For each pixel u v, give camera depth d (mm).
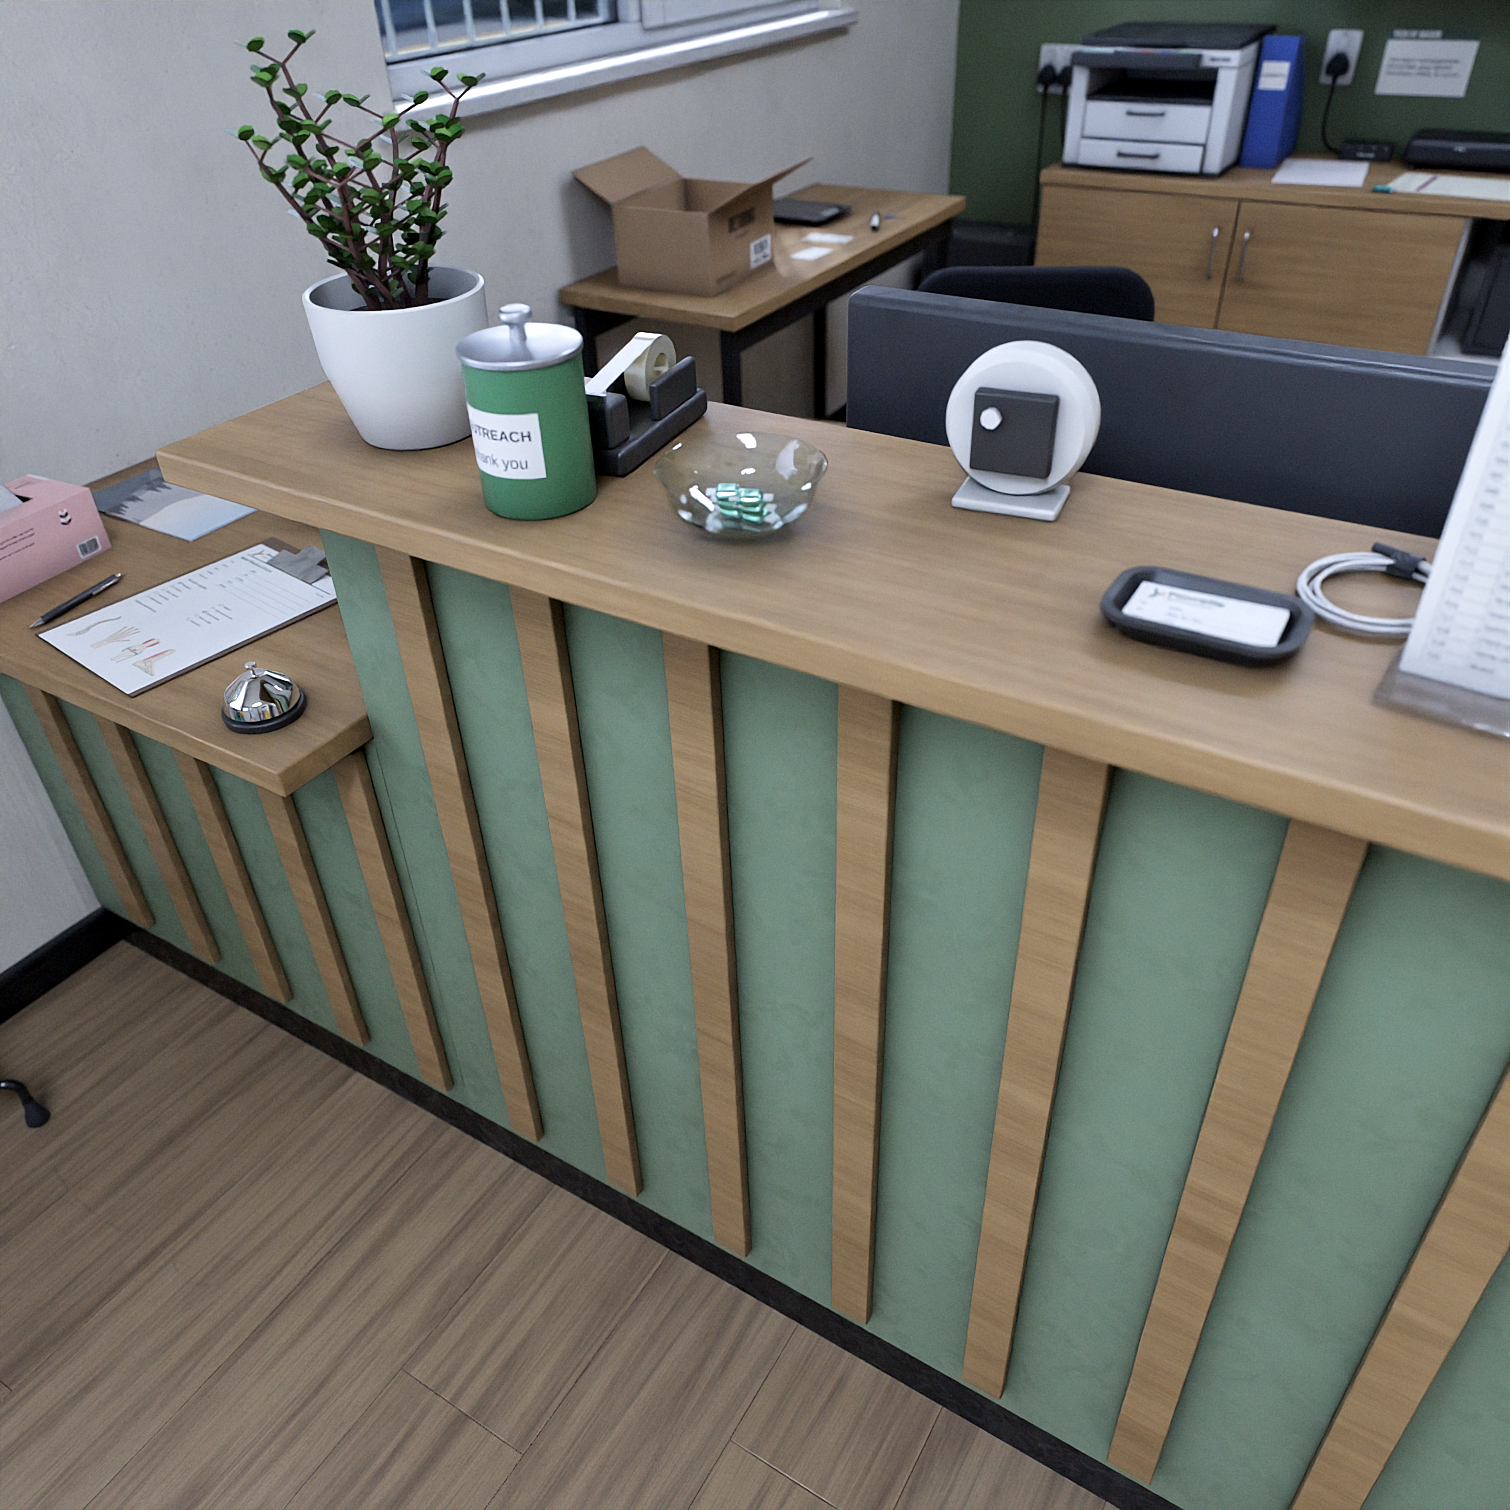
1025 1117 1048
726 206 2437
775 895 1097
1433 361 858
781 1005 1179
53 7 1614
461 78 909
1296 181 3147
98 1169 1731
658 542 852
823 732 960
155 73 1747
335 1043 1841
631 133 2633
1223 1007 890
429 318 928
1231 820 805
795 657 758
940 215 3010
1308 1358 1039
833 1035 1159
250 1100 1818
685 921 1191
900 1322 1370
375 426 984
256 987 1878
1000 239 3730
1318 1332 1016
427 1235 1628
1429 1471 1032
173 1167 1729
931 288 2040
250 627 1456
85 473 1825
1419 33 3185
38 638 1458
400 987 1572
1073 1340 1209
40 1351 1521
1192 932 870
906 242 2951
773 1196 1376
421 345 936
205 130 1832
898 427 1081
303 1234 1636
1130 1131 1011
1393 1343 954
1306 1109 899
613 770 1128
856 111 3396
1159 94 3236
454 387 972
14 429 1721
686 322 2431
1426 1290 907
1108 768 817
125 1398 1470
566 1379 1468
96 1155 1750
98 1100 1829
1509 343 573
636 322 2833
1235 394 916
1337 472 907
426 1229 1636
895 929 1035
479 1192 1678
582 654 1066
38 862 1943
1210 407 931
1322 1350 1025
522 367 818
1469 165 3134
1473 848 590
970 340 1004
